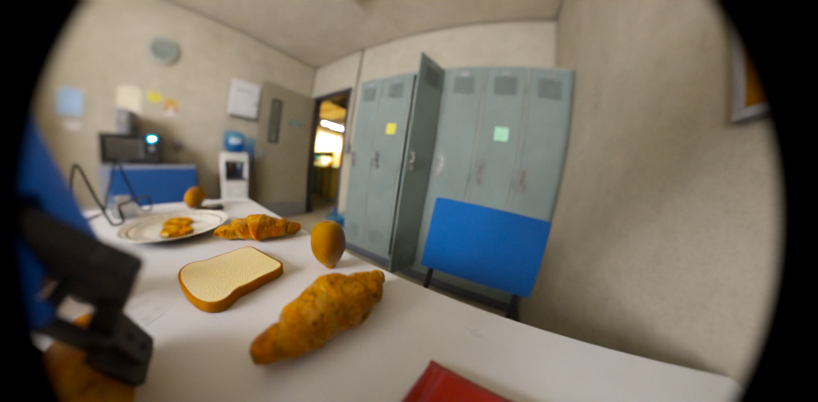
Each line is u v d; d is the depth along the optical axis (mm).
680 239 162
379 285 183
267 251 254
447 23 1330
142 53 653
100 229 139
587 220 541
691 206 145
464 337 155
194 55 1060
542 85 829
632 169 320
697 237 128
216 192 1770
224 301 126
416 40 1587
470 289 1280
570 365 112
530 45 1076
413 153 1109
